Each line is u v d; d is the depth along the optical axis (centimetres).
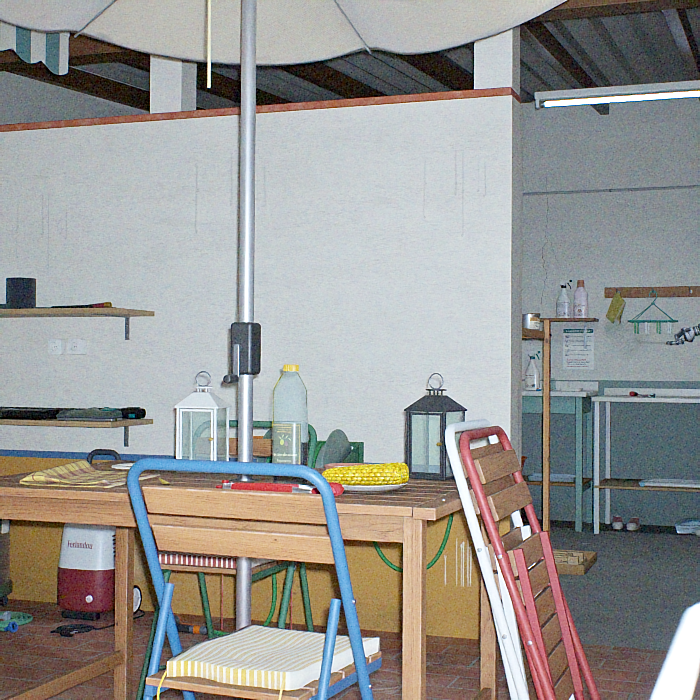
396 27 349.8
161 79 496.9
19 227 518.9
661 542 700.3
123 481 280.4
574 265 799.9
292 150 475.4
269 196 478.5
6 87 618.4
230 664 215.0
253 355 290.6
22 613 480.2
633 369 785.3
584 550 667.0
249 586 291.4
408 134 459.0
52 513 271.3
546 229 806.8
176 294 491.9
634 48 650.6
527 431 808.5
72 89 668.0
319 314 470.1
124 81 710.8
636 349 784.9
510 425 443.3
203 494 215.7
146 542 223.9
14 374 518.2
